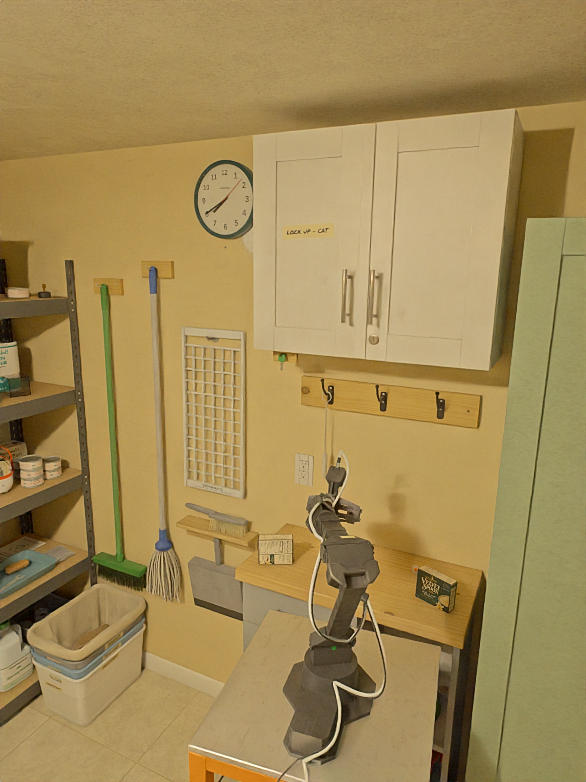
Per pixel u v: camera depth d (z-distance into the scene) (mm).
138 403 2196
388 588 1589
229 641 2239
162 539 2210
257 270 1520
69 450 2438
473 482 1654
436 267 1312
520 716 1291
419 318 1355
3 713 2143
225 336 1919
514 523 1197
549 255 1061
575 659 1206
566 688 1228
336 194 1385
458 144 1229
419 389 1650
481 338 1292
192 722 2203
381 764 1072
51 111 1512
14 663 2222
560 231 1045
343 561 1029
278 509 1996
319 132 1364
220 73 1191
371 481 1805
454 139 1231
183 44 1038
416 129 1262
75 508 2500
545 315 1086
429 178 1278
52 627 2248
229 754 1088
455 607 1505
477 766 1360
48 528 2618
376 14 902
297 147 1397
